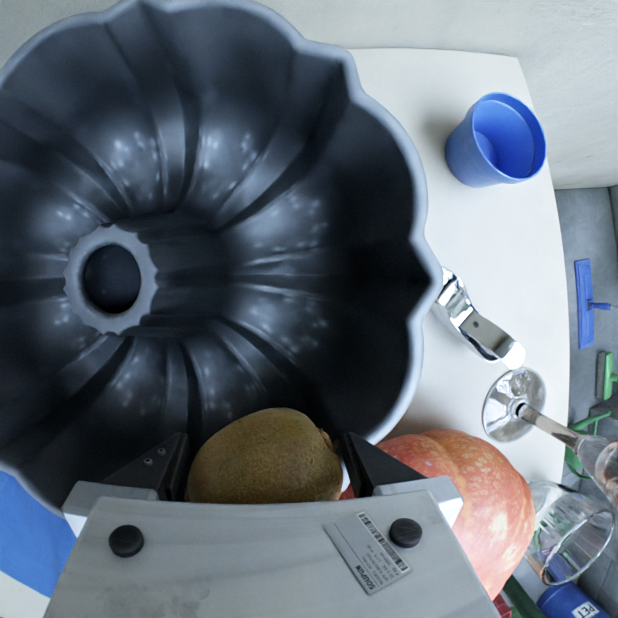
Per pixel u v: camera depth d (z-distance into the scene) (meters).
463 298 0.204
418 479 0.087
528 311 0.239
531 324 0.241
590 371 1.299
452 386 0.237
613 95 0.288
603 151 0.568
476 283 0.231
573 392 1.296
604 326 1.285
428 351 0.231
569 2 0.143
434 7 0.165
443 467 0.163
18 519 0.204
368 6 0.162
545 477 0.263
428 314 0.228
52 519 0.208
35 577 0.211
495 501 0.151
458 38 0.202
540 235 0.234
